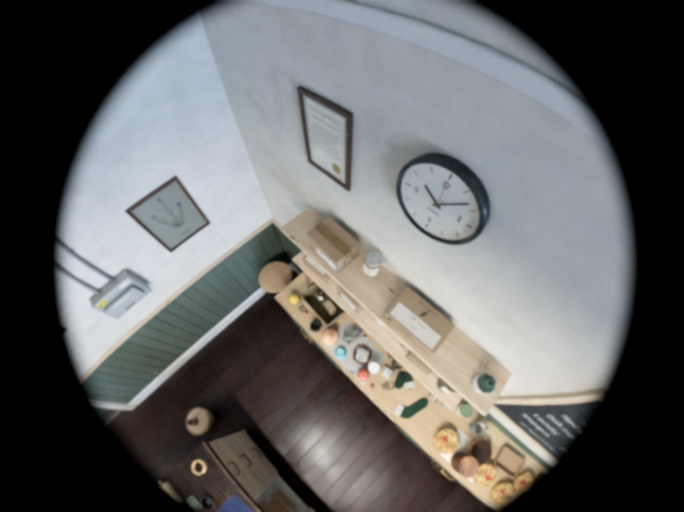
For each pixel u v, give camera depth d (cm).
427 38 42.1
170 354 232.5
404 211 80.6
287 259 288.0
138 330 181.0
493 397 98.1
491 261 71.8
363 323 148.5
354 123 75.2
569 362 71.7
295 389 251.1
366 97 65.1
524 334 80.8
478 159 54.5
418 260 99.9
